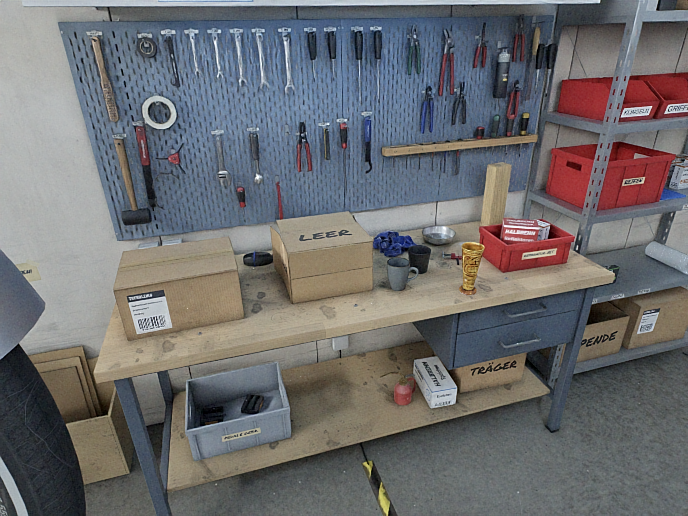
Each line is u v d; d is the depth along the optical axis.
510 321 1.714
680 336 2.516
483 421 2.171
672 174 2.251
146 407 2.146
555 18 1.910
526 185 2.235
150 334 1.399
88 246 1.756
